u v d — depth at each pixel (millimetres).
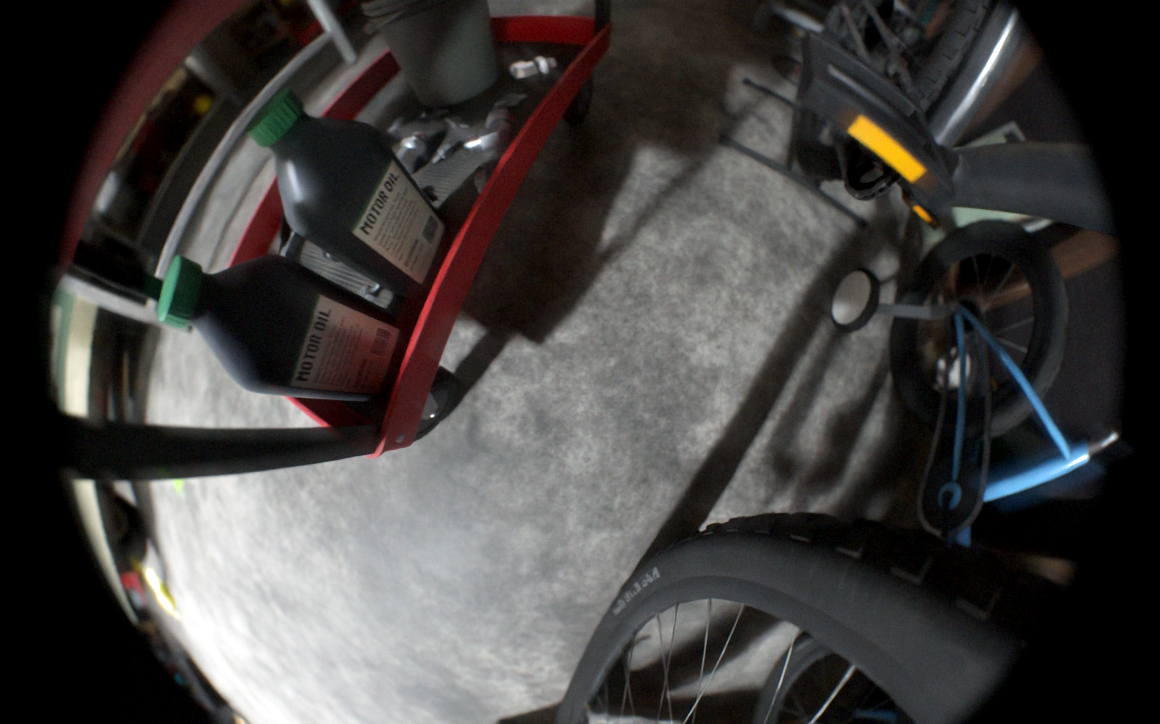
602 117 556
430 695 294
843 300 424
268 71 948
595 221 497
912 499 375
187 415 406
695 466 413
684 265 479
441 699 294
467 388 439
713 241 489
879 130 71
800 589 109
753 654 325
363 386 235
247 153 640
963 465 193
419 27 220
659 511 400
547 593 370
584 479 411
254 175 591
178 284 60
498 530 393
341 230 164
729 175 523
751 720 265
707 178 520
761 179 523
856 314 382
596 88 582
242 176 602
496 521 397
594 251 485
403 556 377
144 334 472
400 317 282
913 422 412
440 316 264
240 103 783
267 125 82
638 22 685
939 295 475
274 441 109
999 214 255
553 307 465
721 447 419
